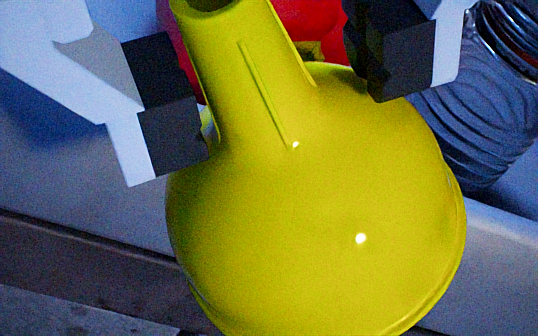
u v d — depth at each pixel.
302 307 0.145
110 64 0.126
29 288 0.298
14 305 0.309
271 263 0.142
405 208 0.144
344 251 0.141
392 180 0.143
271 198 0.140
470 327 0.319
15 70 0.112
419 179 0.147
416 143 0.150
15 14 0.106
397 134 0.148
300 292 0.143
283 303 0.145
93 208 0.268
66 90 0.118
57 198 0.264
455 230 0.161
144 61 0.134
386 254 0.143
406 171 0.145
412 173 0.146
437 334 0.327
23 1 0.105
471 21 0.320
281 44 0.131
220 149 0.145
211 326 0.317
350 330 0.152
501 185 0.404
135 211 0.269
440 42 0.138
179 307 0.308
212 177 0.146
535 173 0.425
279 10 0.295
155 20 0.364
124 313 0.310
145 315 0.311
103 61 0.125
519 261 0.290
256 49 0.126
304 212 0.140
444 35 0.137
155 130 0.130
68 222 0.272
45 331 0.322
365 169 0.142
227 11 0.120
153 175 0.137
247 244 0.143
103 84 0.119
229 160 0.144
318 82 0.149
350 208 0.140
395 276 0.147
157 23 0.331
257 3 0.124
